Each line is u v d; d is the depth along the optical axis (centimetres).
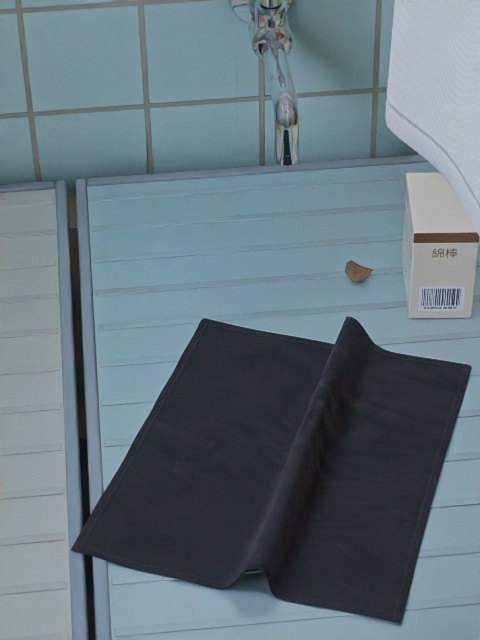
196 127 144.0
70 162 144.9
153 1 135.8
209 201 142.1
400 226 138.8
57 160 144.7
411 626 105.4
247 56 140.1
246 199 142.3
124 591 108.0
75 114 141.9
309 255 135.9
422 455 117.0
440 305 128.3
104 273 134.5
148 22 137.0
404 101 99.0
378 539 110.9
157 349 126.9
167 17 136.9
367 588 107.7
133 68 139.6
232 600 107.3
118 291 132.4
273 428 119.4
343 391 120.5
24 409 121.7
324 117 144.8
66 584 108.4
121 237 138.3
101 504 113.6
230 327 128.7
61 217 140.1
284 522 108.9
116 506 113.6
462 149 94.3
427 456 116.9
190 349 126.5
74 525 112.3
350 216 140.1
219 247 137.0
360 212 140.5
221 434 119.0
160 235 138.4
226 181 144.4
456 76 93.4
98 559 109.8
